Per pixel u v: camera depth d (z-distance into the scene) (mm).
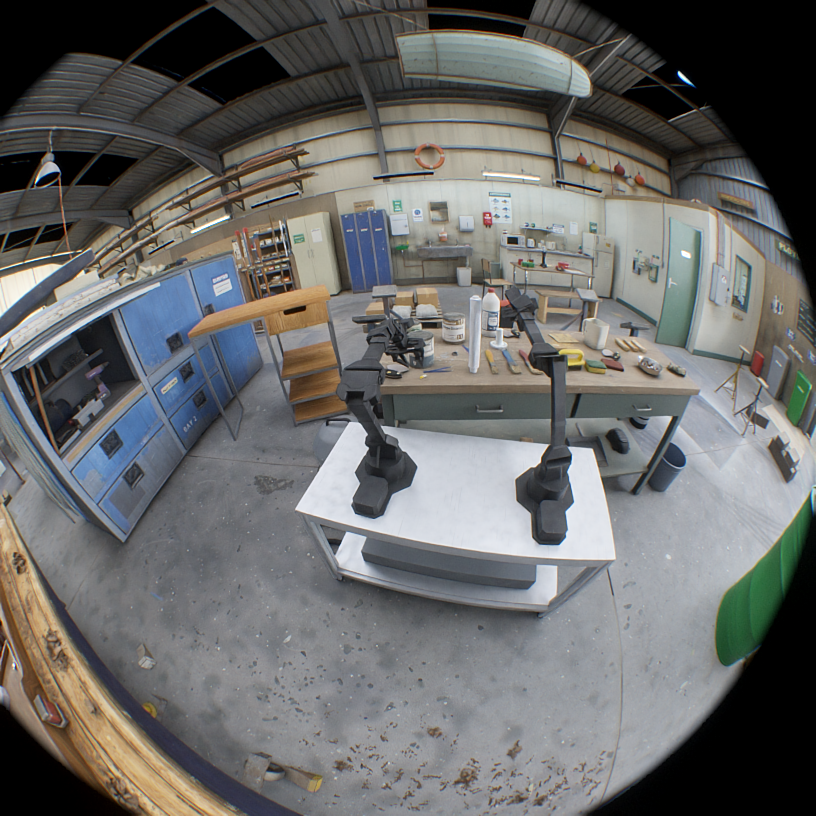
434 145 4097
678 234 1654
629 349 1079
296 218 5187
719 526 681
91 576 1190
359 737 604
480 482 881
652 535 955
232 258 2647
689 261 1768
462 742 514
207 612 1113
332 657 932
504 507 783
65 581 1092
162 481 1875
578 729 357
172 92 1815
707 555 622
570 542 625
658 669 356
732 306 1494
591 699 456
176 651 898
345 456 1082
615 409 928
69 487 1128
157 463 1841
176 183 5264
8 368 670
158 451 1861
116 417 1498
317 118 4085
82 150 1897
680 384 768
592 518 659
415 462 1005
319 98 3464
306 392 2269
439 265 5759
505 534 709
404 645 946
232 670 860
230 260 2626
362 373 670
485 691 691
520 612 946
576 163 3511
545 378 970
